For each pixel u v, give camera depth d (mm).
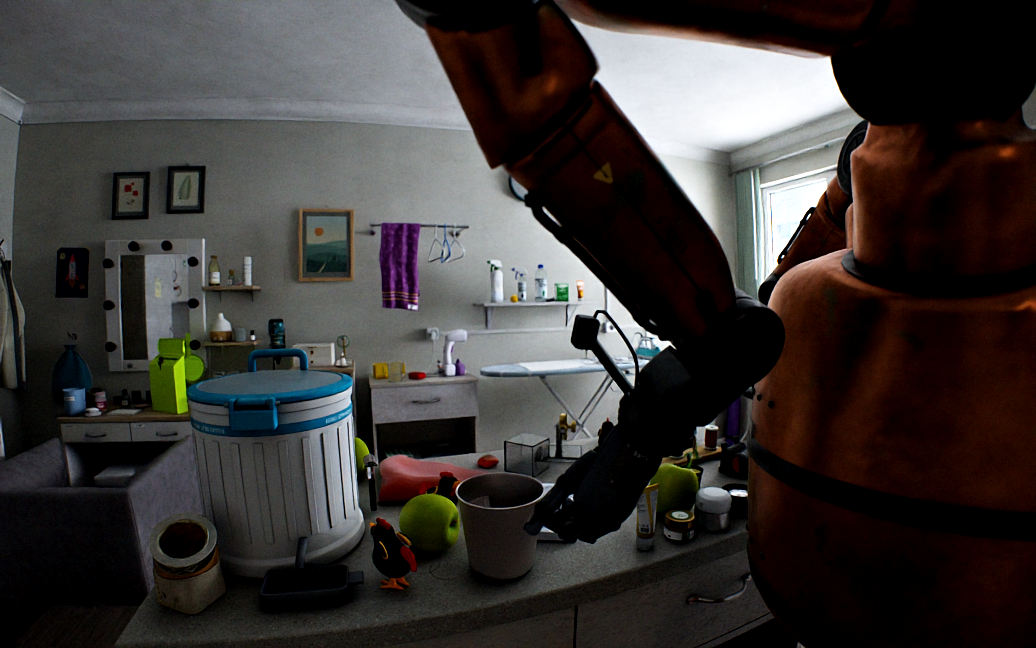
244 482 549
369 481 789
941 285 232
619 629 615
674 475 736
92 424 1828
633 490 330
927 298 232
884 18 183
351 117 2626
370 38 1893
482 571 581
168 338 2102
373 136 2681
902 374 250
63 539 1076
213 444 548
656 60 2114
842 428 289
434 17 182
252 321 2487
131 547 1159
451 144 2841
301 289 2575
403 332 2777
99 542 1119
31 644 1125
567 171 221
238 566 546
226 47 1816
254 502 551
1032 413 193
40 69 1656
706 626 676
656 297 264
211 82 2120
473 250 2906
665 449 316
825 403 305
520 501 670
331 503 617
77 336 2146
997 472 204
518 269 2800
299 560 531
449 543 641
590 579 579
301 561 532
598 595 579
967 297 215
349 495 664
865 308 271
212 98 2286
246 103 2389
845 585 276
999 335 203
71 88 1895
